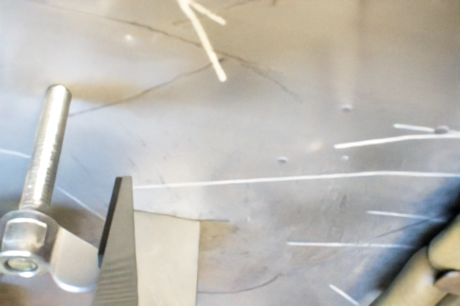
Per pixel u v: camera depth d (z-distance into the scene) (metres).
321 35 0.191
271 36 0.192
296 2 0.182
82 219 0.272
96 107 0.217
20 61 0.202
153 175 0.247
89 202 0.262
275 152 0.234
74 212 0.268
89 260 0.177
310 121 0.220
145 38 0.193
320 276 0.306
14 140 0.232
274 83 0.207
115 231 0.169
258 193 0.254
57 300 0.332
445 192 0.251
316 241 0.281
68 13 0.187
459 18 0.185
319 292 0.318
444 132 0.223
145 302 0.244
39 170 0.188
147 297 0.245
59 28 0.191
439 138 0.226
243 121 0.221
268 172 0.243
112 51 0.198
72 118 0.222
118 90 0.211
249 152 0.234
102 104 0.216
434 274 0.253
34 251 0.171
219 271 0.304
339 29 0.189
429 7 0.182
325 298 0.323
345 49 0.195
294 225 0.272
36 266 0.178
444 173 0.241
